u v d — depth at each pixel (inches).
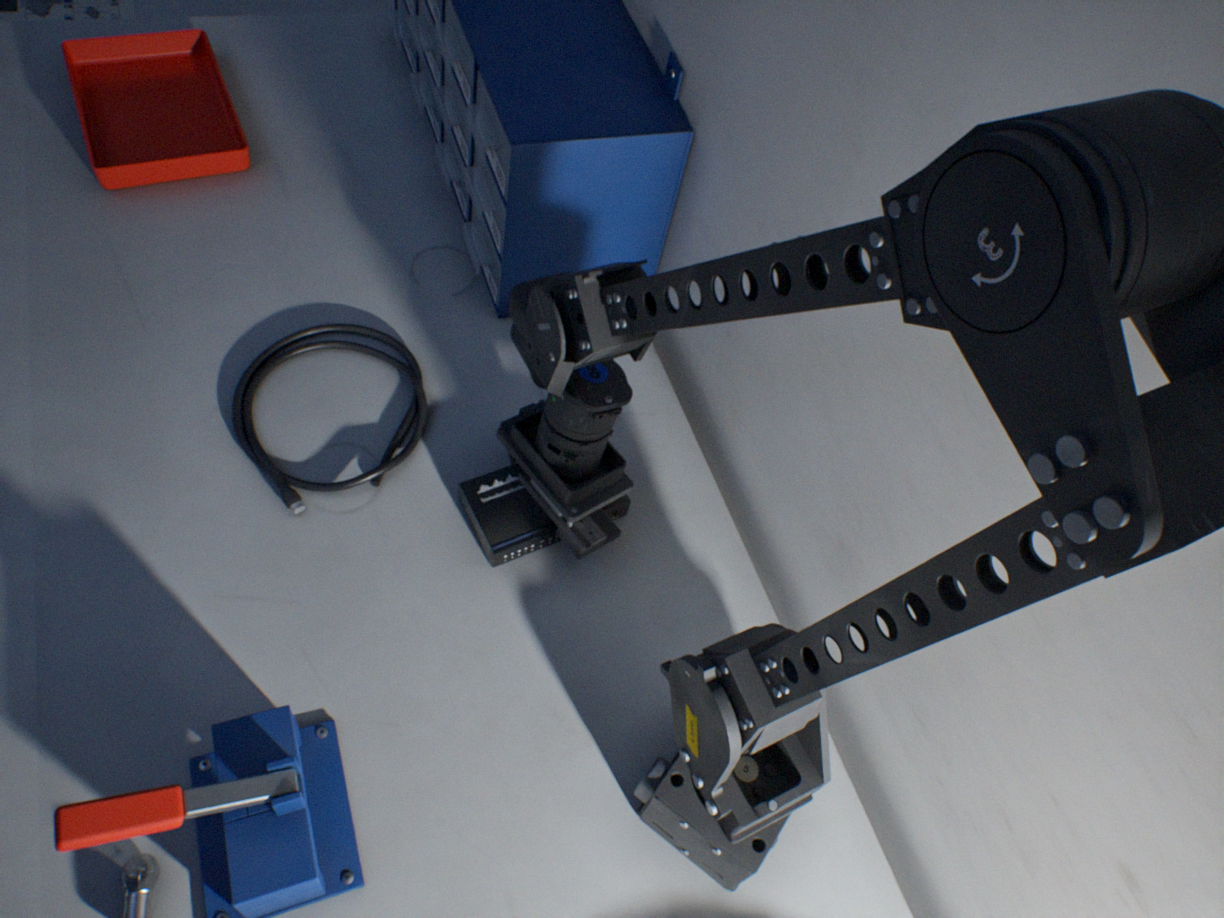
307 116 41.67
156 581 28.50
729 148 30.45
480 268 38.40
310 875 22.57
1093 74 17.04
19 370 31.73
